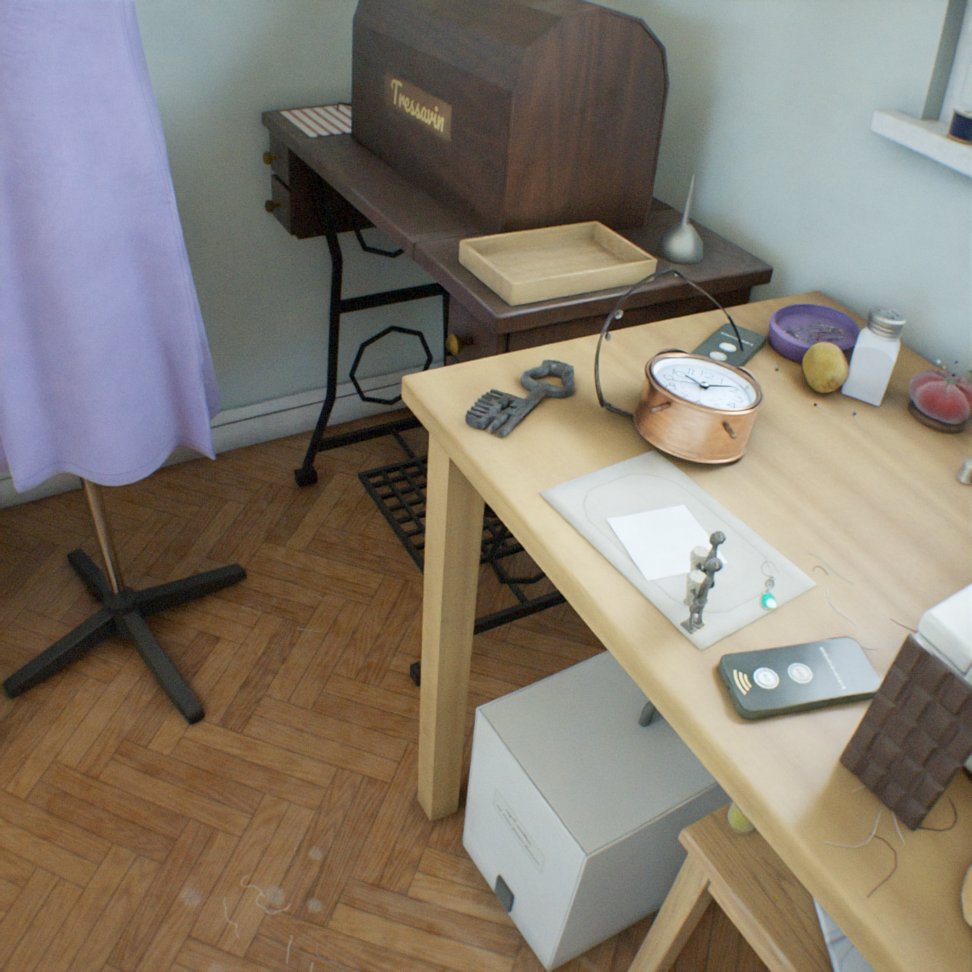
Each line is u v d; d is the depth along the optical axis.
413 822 1.286
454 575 0.986
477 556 0.987
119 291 1.046
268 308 1.850
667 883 1.126
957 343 0.964
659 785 0.982
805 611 0.652
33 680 1.404
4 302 0.987
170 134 1.539
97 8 0.873
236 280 1.777
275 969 1.077
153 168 1.000
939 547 0.720
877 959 0.443
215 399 1.304
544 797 0.966
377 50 1.274
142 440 1.164
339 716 1.435
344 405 2.081
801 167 1.110
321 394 2.031
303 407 2.027
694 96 1.250
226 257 1.737
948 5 0.842
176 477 1.903
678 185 1.338
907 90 0.927
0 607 1.552
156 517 1.794
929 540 0.727
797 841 0.494
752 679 0.585
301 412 2.032
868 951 0.449
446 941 1.133
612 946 1.137
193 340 1.146
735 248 1.165
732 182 1.232
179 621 1.572
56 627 1.529
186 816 1.256
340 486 1.917
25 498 1.791
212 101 1.542
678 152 1.317
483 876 1.220
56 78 0.871
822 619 0.645
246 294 1.806
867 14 0.940
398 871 1.217
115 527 1.759
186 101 1.518
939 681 0.454
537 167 1.061
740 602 0.654
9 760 1.291
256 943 1.105
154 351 1.150
